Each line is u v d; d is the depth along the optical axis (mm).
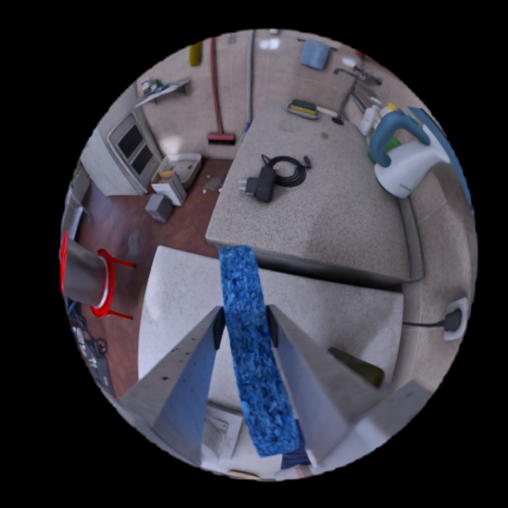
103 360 645
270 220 295
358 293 280
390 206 339
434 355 138
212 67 521
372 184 355
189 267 274
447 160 85
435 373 102
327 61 426
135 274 1048
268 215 298
